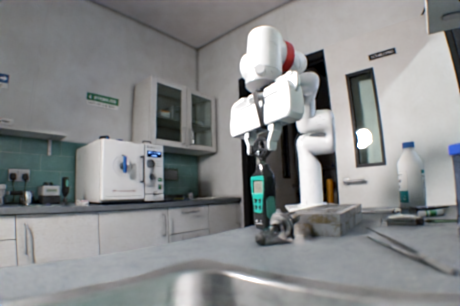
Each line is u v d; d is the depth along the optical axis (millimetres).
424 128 1359
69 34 1890
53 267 221
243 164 2469
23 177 1543
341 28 1898
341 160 1720
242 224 2440
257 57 484
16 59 1567
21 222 1101
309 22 2093
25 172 1575
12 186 1504
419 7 1497
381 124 1540
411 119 1413
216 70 2825
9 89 1530
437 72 1306
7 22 1503
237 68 2618
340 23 1904
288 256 268
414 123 1400
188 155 2800
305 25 2118
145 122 2150
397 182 1454
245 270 223
